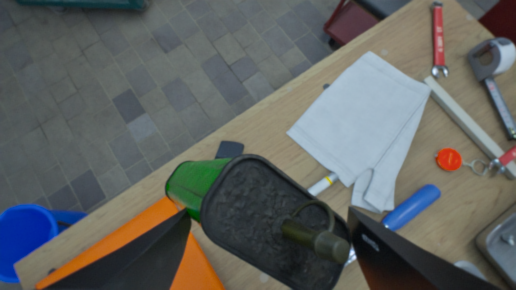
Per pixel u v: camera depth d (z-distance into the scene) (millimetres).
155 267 91
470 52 481
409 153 450
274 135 463
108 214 437
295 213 102
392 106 464
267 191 101
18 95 1378
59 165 1281
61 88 1382
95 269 75
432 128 460
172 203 434
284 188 105
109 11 1497
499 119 461
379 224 101
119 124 1325
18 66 1422
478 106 468
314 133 460
